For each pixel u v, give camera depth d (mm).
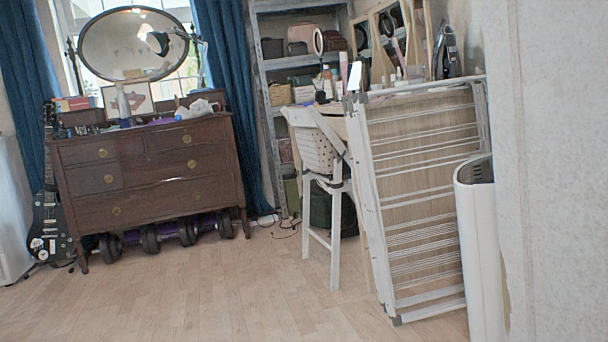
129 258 2641
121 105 2498
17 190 2711
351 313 1615
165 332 1682
